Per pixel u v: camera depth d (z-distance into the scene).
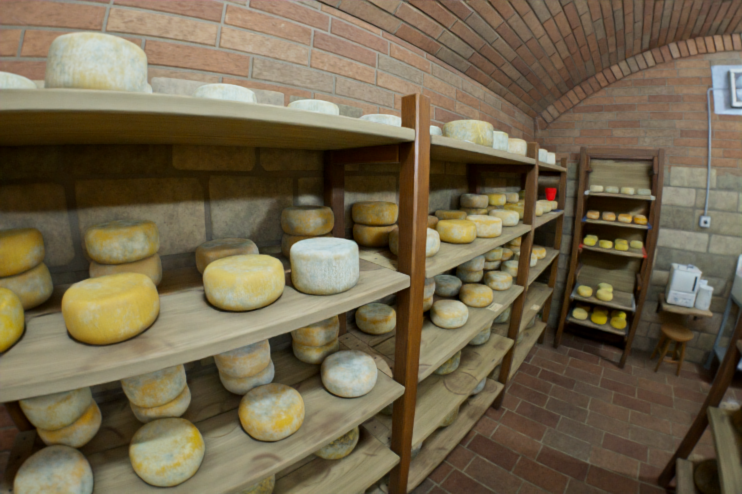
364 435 0.799
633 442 0.977
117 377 0.232
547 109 2.342
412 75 1.151
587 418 1.253
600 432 1.120
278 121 0.380
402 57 1.095
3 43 0.241
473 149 0.791
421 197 0.629
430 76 1.244
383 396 0.632
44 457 0.193
